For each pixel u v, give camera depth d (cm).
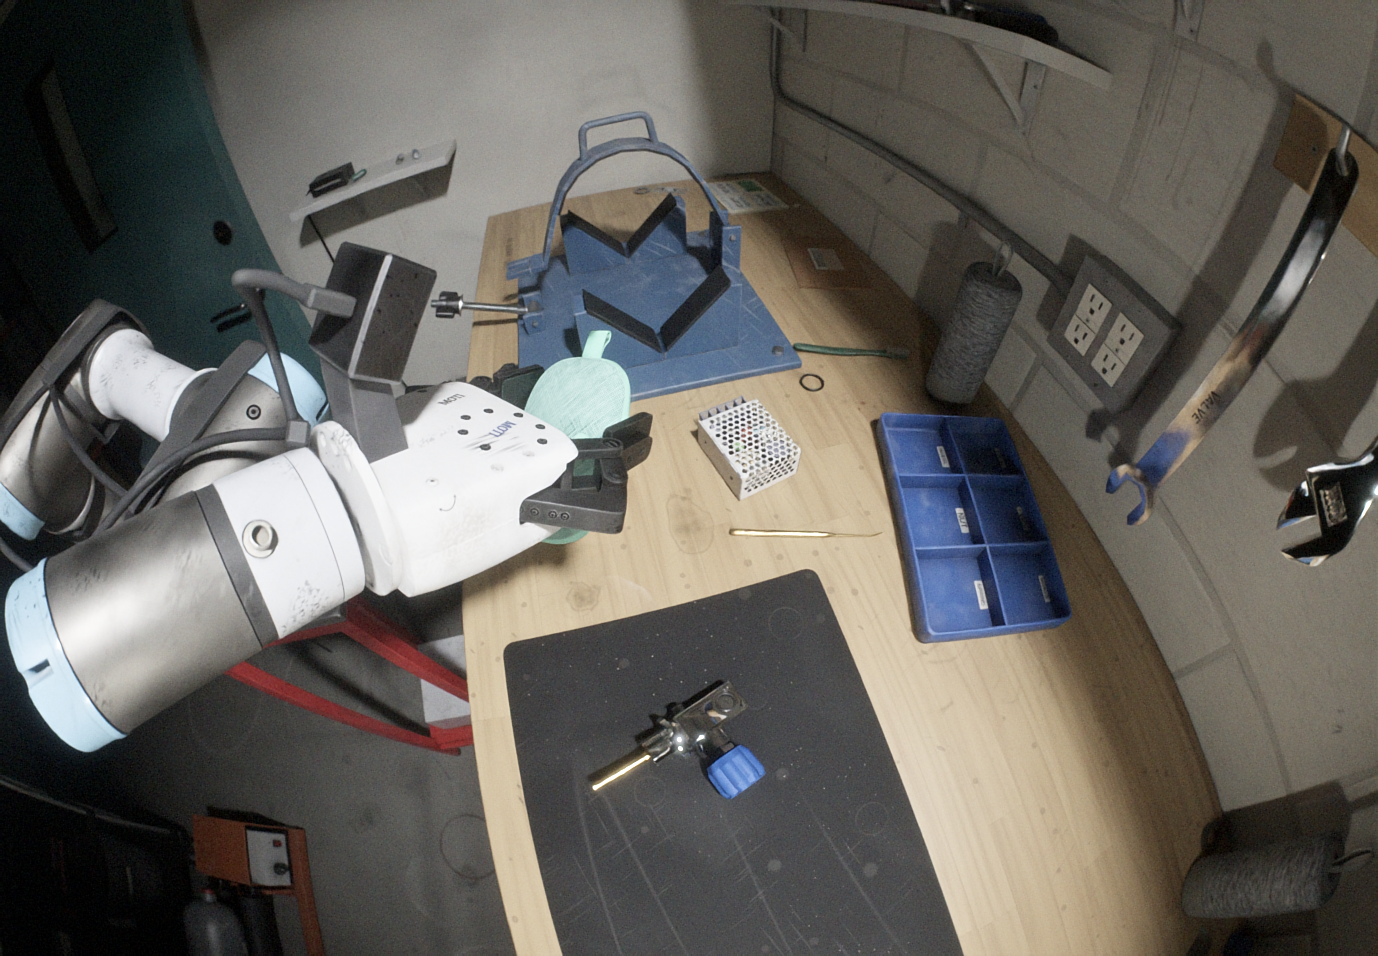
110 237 49.3
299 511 13.1
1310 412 17.1
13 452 9.7
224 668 10.6
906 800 31.1
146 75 30.7
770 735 35.6
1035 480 50.2
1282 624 19.9
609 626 41.9
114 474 138.9
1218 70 14.6
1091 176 34.0
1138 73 22.7
